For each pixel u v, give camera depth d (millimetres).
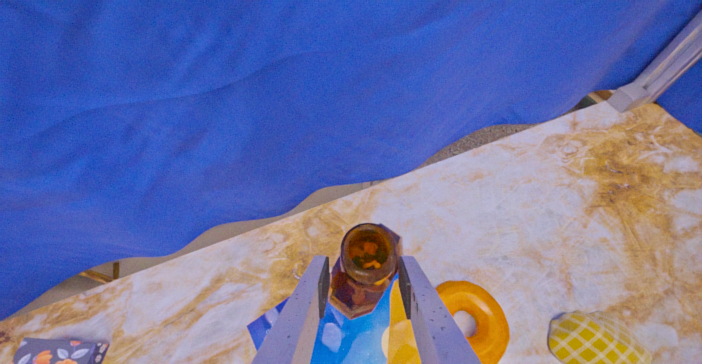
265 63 282
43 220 335
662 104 577
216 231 597
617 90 565
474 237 449
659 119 561
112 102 260
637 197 475
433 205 481
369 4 262
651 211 461
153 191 360
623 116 569
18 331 403
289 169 414
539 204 475
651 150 523
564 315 371
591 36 419
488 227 457
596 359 337
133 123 283
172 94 261
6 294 392
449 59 350
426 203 484
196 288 425
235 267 439
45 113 243
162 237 416
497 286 410
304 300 124
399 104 373
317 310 139
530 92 504
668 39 516
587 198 477
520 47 419
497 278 416
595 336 341
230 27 239
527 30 396
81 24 204
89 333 398
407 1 268
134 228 376
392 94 356
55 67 226
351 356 371
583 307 391
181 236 441
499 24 360
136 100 261
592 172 504
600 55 459
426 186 501
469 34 341
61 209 317
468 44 355
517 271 420
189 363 374
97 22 204
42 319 410
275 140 358
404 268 155
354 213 479
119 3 198
